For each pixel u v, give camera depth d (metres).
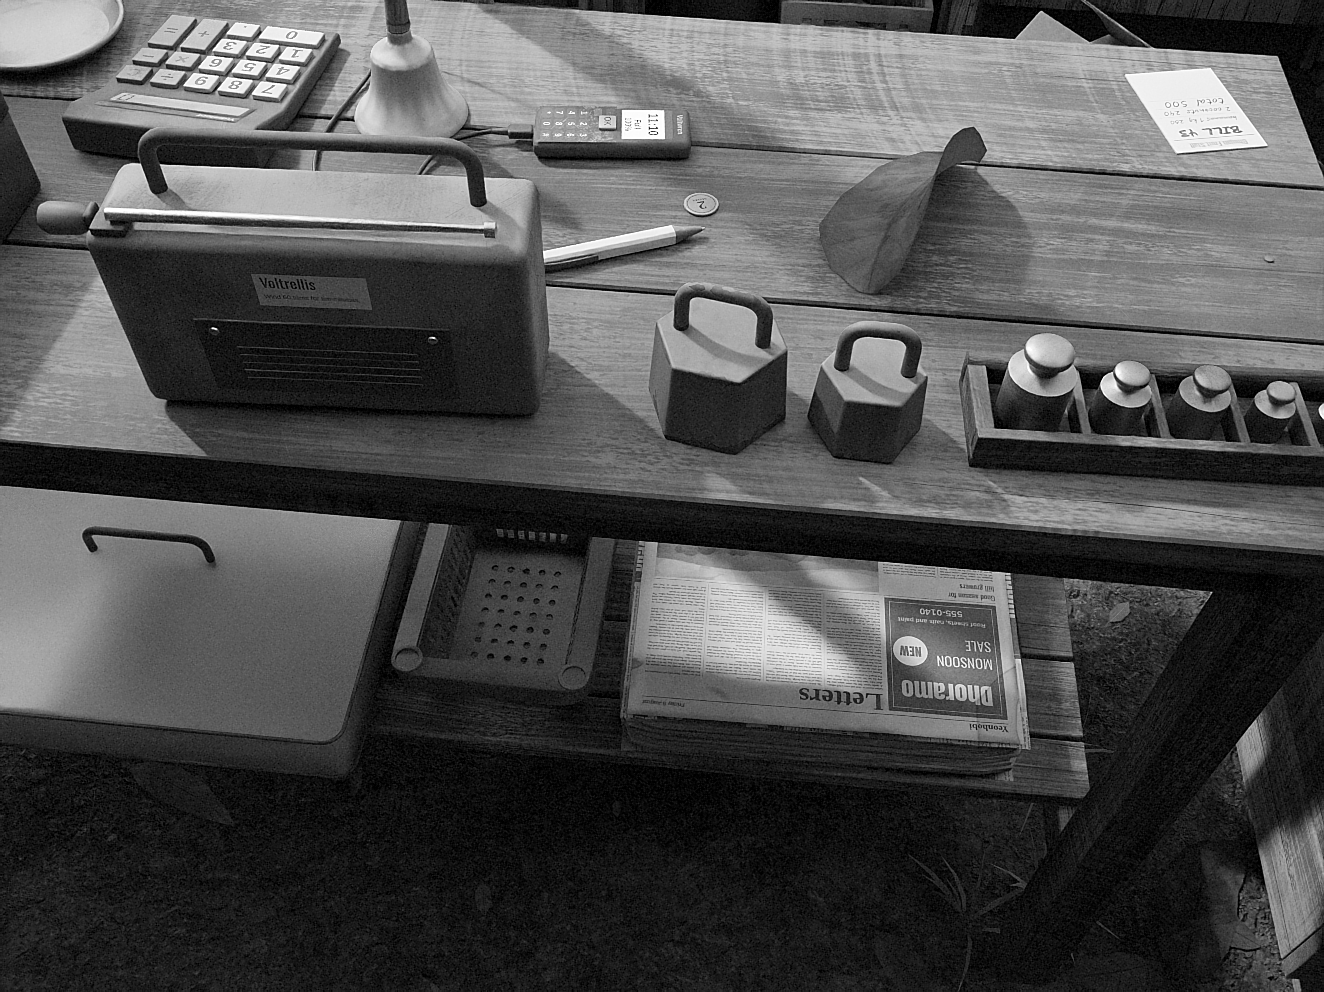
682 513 0.718
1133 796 0.968
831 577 1.250
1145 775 0.940
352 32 0.998
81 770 1.442
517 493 0.718
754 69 0.975
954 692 1.171
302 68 0.939
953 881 1.376
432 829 1.404
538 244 0.690
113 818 1.406
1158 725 0.916
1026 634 1.293
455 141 0.638
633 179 0.887
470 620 1.290
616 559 1.345
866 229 0.846
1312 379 0.737
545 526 0.788
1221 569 0.710
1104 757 1.472
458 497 0.727
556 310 0.802
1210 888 1.372
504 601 1.305
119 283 0.667
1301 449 0.703
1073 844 1.095
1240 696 0.844
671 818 1.417
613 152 0.894
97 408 0.743
